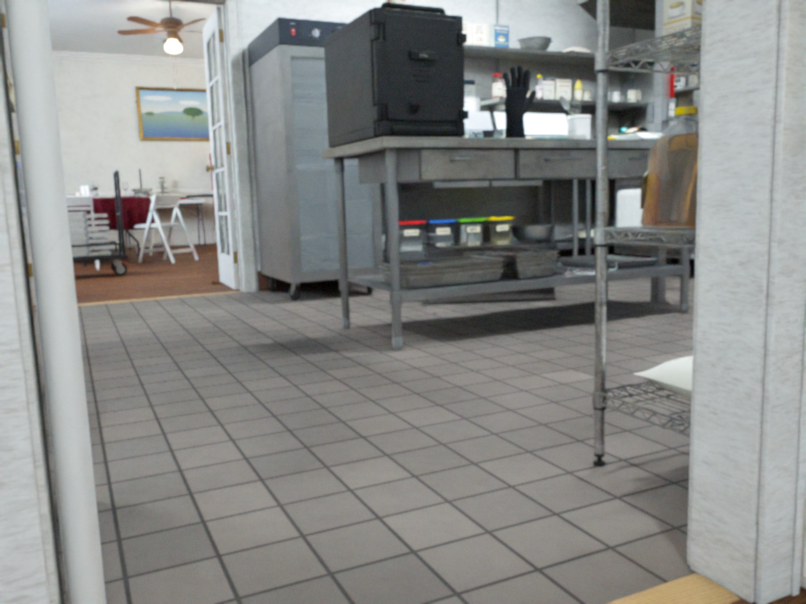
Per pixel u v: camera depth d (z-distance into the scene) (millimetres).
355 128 3143
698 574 1188
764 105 1006
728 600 1111
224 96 5144
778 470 1074
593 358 2784
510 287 3245
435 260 3443
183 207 11554
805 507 1125
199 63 11779
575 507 1461
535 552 1282
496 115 3930
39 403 686
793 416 1074
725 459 1123
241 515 1471
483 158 3030
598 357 1642
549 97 6013
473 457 1760
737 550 1118
